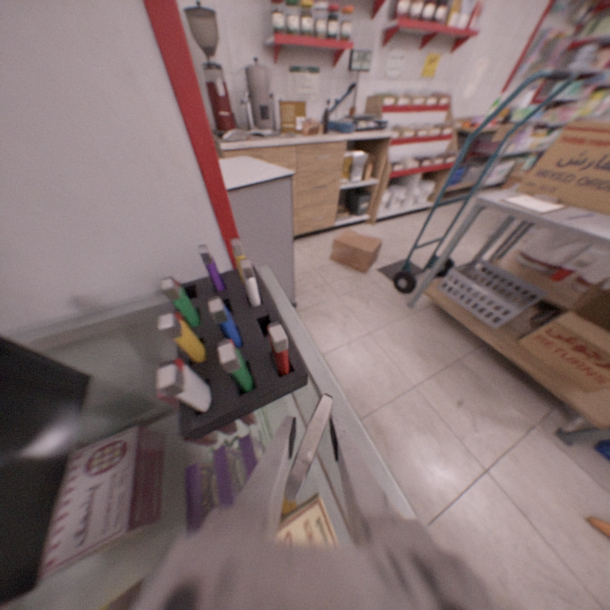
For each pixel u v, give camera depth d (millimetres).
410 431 914
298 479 109
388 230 2290
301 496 414
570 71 766
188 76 164
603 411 802
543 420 945
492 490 777
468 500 758
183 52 155
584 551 672
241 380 139
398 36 1687
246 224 798
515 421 942
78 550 297
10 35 125
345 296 1532
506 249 1386
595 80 2790
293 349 181
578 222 693
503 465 829
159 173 201
